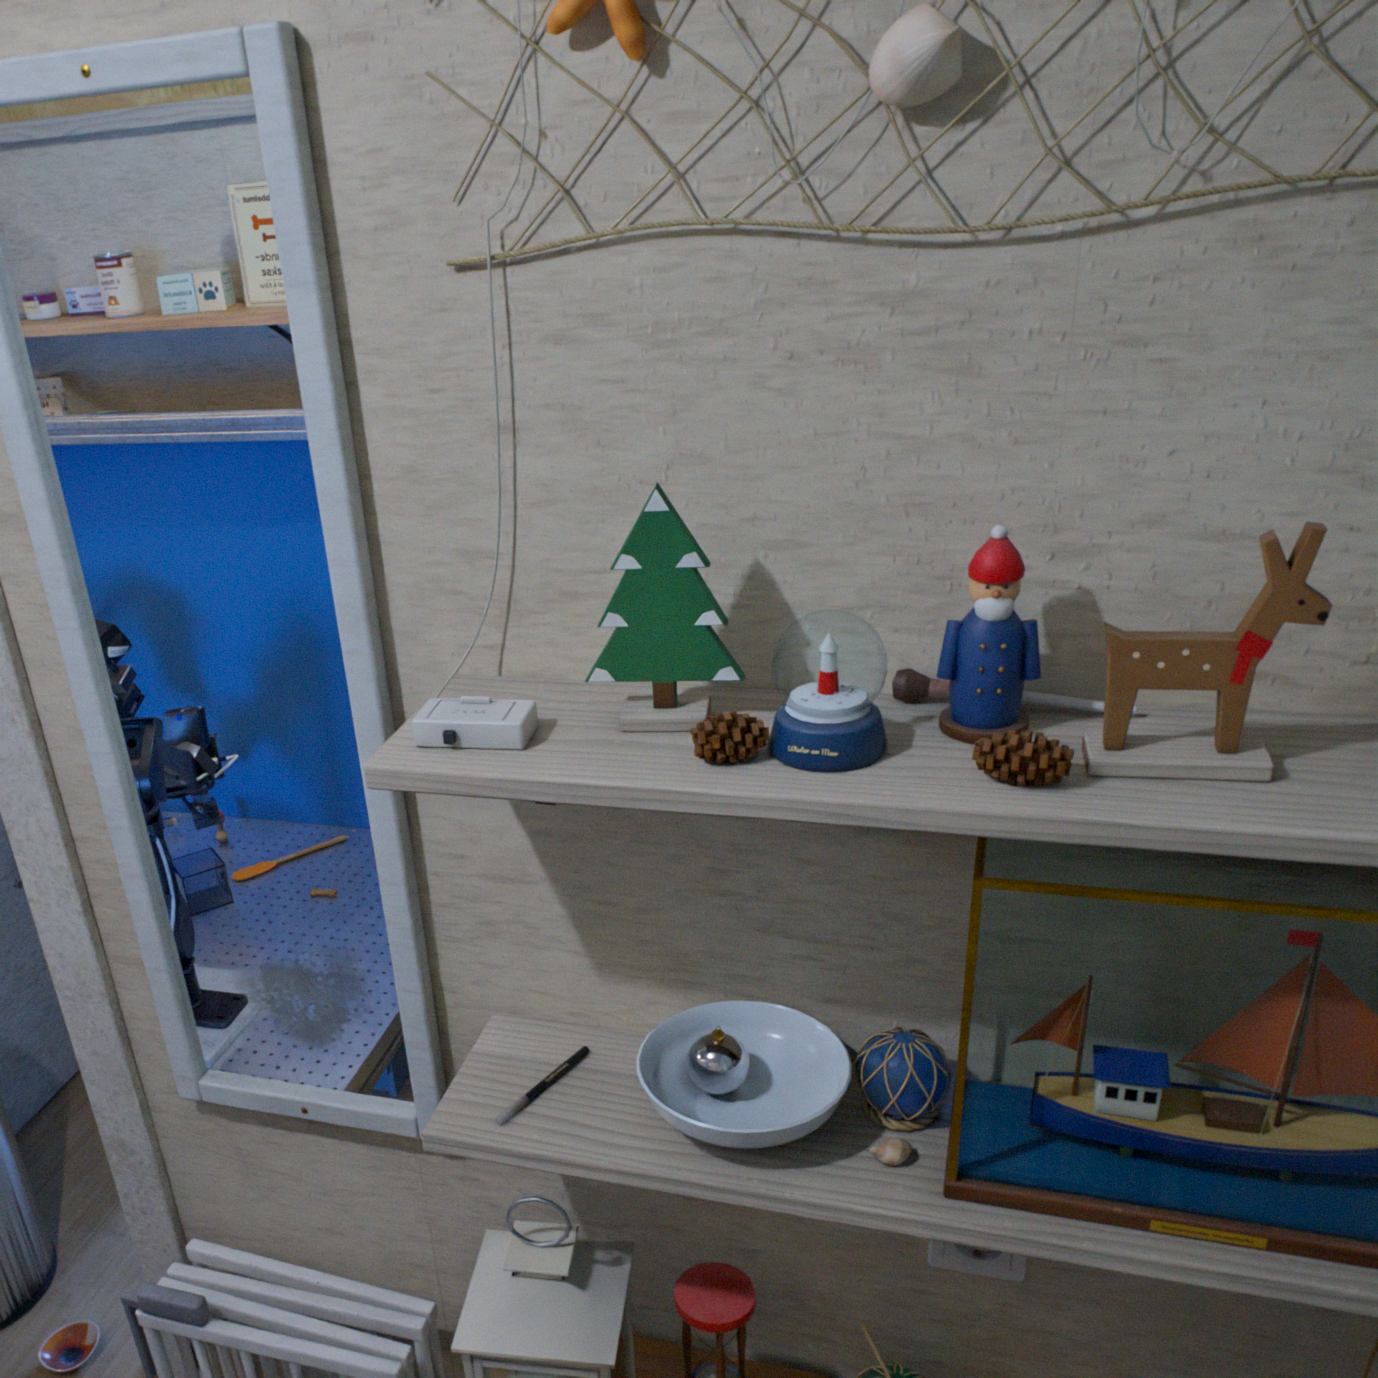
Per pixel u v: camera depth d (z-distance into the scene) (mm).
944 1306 1208
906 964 1051
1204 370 791
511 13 823
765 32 783
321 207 920
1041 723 883
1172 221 761
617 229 854
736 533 932
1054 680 907
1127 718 800
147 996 1366
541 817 1100
